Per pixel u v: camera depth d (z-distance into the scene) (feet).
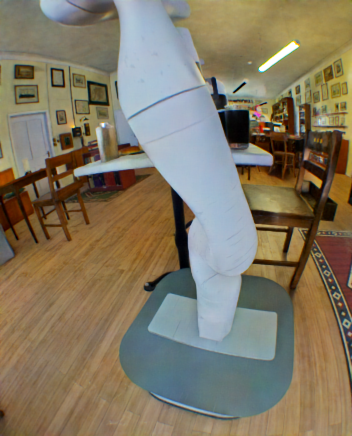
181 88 0.388
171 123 0.443
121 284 3.331
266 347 1.127
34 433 0.594
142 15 0.233
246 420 1.064
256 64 13.558
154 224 5.482
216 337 1.254
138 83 0.371
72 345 2.069
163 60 0.333
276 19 4.906
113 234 5.170
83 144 12.374
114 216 6.372
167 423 1.149
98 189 9.915
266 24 5.803
